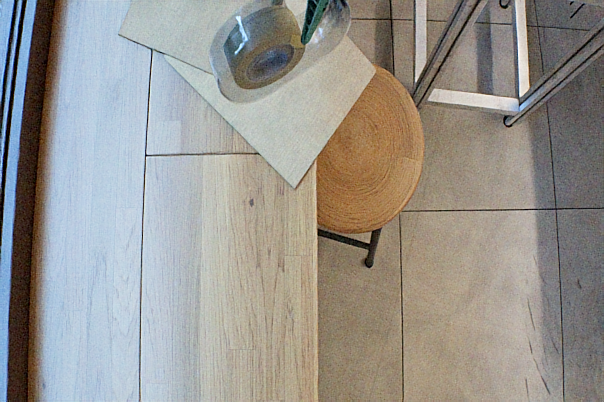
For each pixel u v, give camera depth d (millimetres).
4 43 708
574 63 1122
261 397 683
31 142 717
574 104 1611
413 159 990
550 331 1499
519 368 1483
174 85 751
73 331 696
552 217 1554
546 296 1516
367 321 1510
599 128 1598
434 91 1473
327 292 1524
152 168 732
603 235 1543
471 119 1603
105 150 736
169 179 729
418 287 1524
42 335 695
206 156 734
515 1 1519
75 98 749
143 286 706
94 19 769
